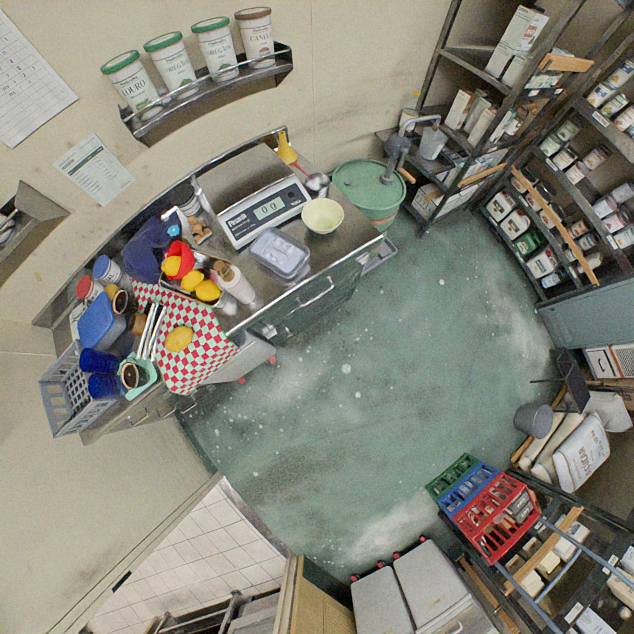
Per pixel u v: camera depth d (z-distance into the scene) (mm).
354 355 1519
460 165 988
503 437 1377
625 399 947
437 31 471
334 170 1025
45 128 236
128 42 219
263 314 669
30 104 189
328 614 755
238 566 1132
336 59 496
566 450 932
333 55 477
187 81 316
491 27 490
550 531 673
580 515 766
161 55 240
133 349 604
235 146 673
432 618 578
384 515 1271
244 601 1039
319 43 421
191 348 621
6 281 373
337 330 1551
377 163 1053
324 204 661
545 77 445
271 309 675
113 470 601
